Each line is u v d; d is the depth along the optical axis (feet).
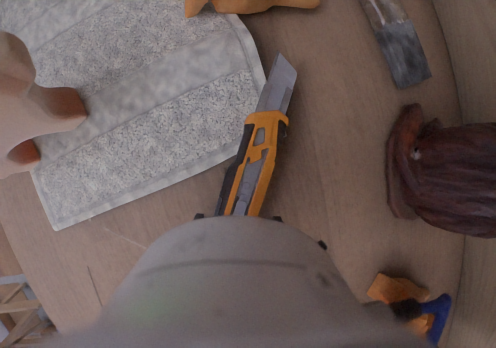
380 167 0.475
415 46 0.403
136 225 0.417
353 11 0.423
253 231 0.167
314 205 0.462
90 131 0.367
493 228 0.262
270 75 0.360
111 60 0.356
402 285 0.458
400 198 0.468
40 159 0.350
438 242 0.542
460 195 0.306
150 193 0.414
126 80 0.366
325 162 0.454
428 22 0.453
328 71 0.432
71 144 0.363
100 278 0.417
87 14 0.332
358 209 0.479
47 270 0.395
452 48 0.451
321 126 0.444
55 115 0.285
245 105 0.404
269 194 0.446
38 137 0.348
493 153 0.254
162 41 0.365
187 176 0.405
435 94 0.479
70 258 0.401
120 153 0.382
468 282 0.551
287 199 0.452
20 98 0.194
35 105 0.229
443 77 0.478
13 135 0.233
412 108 0.430
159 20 0.359
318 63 0.428
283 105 0.370
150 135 0.387
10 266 2.887
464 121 0.493
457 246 0.564
